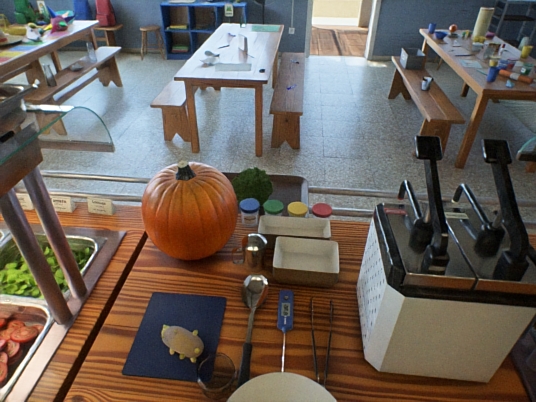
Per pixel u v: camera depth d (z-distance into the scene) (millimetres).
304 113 4202
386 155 3445
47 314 948
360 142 3647
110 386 811
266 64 3229
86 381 819
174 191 980
